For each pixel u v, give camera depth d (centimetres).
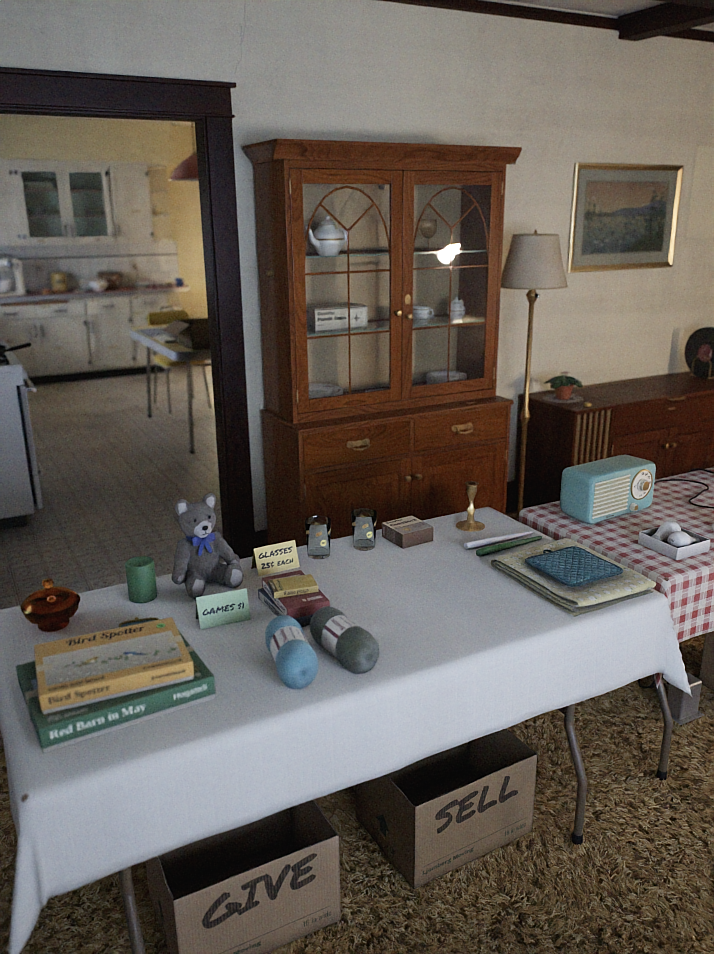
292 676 159.2
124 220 845.4
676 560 219.1
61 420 681.2
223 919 178.4
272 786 154.5
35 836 133.7
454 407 368.0
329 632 170.6
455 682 170.6
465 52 370.9
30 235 834.5
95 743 145.5
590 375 463.4
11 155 781.7
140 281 899.4
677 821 228.3
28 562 401.4
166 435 631.2
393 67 356.5
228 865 212.4
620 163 431.4
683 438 447.8
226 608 187.4
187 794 146.1
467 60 372.5
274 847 218.3
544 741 262.5
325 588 204.9
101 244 869.5
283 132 341.3
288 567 215.8
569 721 213.6
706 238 477.3
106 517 460.4
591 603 189.2
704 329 468.9
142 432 640.7
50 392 790.6
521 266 375.3
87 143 810.3
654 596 198.8
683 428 444.6
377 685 162.7
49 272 852.8
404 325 354.5
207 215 338.4
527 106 394.4
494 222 361.9
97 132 811.9
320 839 199.2
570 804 234.5
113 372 860.7
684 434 446.6
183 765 144.1
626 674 196.6
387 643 178.4
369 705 161.0
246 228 345.1
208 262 347.0
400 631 183.4
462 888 206.0
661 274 468.0
